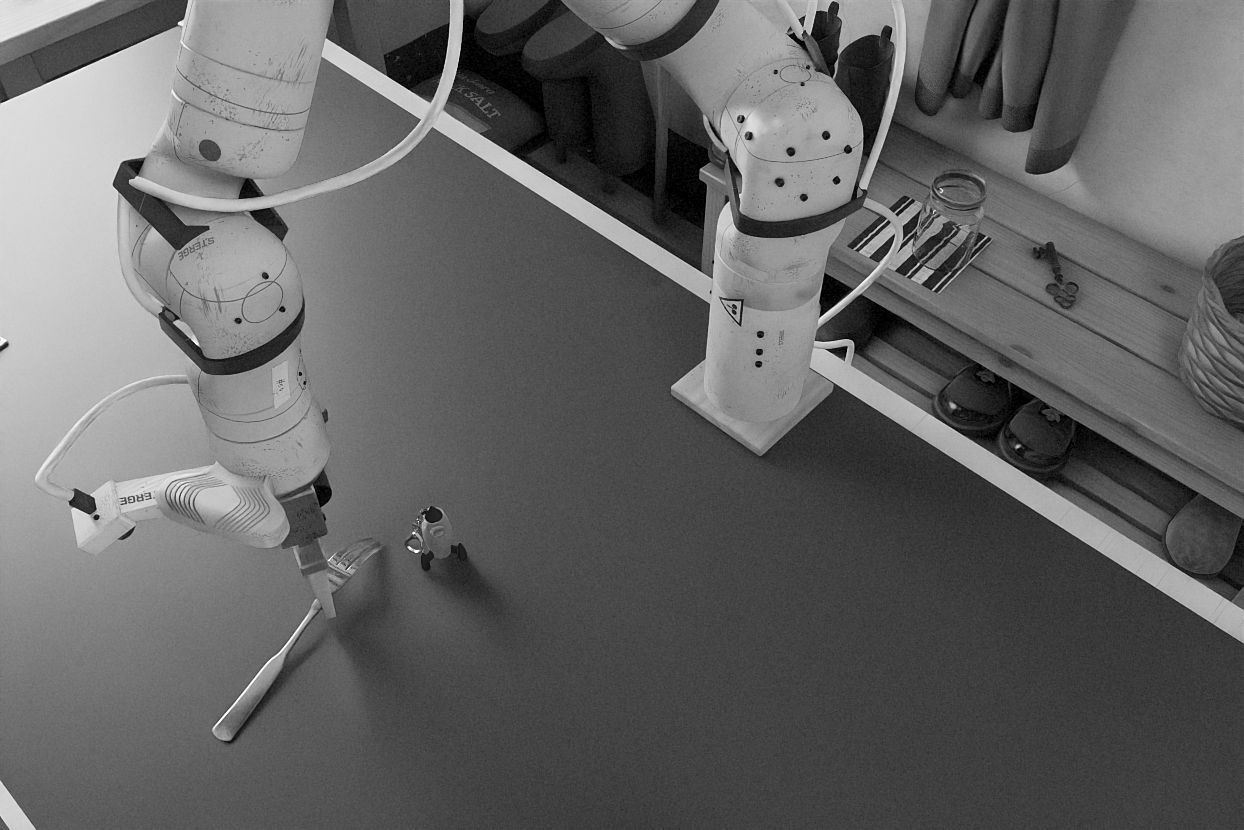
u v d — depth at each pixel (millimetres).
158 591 895
